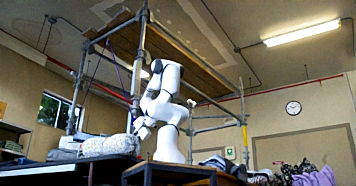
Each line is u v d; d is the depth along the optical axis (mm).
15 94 4974
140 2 3937
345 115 5284
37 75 5461
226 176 1944
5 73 4885
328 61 5233
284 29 4411
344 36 4516
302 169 3533
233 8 4014
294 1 3842
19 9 4070
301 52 4986
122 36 3502
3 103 4311
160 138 1510
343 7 3904
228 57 5194
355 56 5010
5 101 4782
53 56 5262
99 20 4304
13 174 1768
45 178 2092
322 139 5336
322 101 5622
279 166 5573
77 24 4394
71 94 6114
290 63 5337
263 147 5901
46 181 2262
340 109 5375
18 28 4486
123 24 3227
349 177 4839
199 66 4124
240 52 5040
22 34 4635
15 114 4896
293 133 5677
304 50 4926
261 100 6355
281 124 5896
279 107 6065
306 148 5431
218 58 5235
